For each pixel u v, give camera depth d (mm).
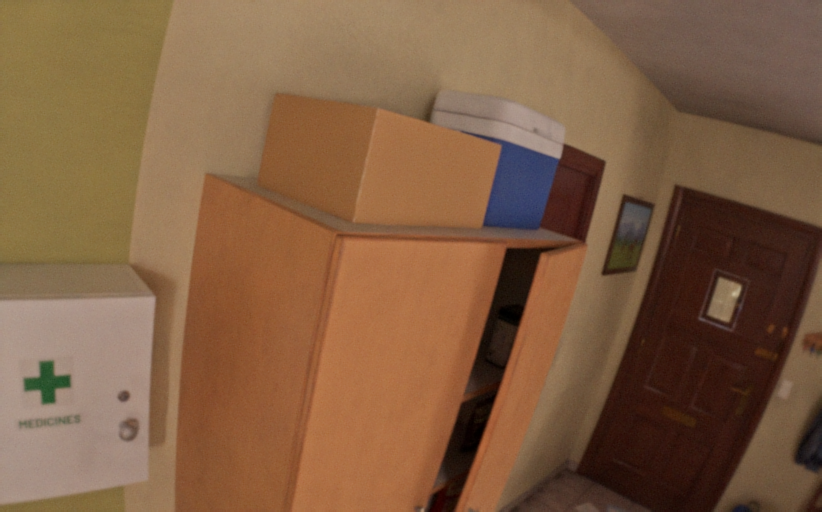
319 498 760
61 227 751
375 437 814
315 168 797
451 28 1262
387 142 744
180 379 995
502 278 1367
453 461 1221
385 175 761
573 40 1713
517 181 1088
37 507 806
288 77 983
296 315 703
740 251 2601
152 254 888
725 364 2629
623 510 2846
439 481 1125
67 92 697
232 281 832
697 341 2767
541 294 911
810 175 2285
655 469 2875
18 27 606
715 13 1268
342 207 755
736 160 2617
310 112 808
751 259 2553
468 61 1344
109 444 747
